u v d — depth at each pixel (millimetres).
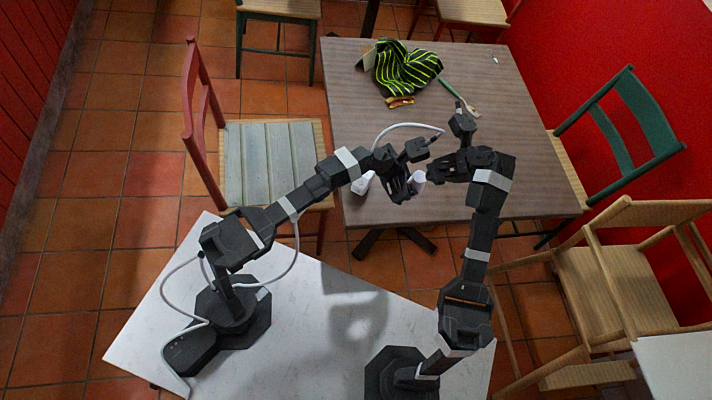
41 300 1553
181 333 1002
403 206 1150
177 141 2004
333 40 1447
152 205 1818
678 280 1409
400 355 1126
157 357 1032
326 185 822
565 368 1468
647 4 1510
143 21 2369
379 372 1095
